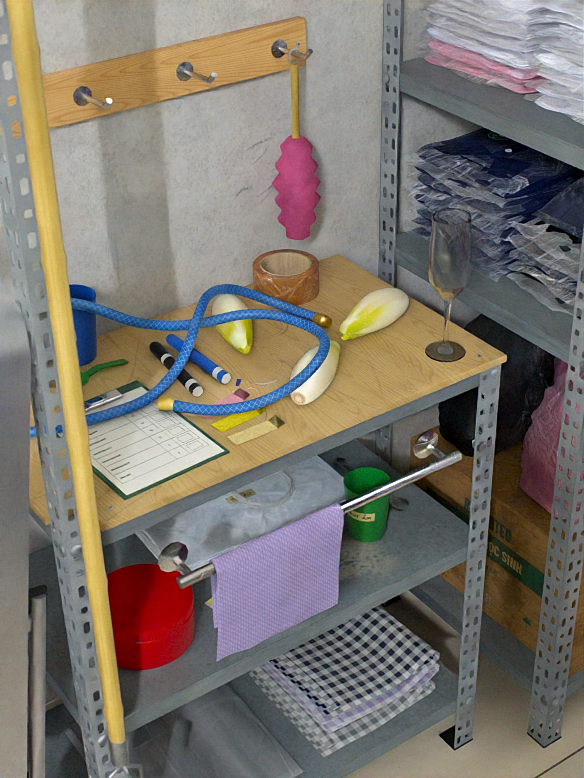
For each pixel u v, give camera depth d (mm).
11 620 1550
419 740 2308
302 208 1964
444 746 2296
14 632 1561
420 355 1876
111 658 1628
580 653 2247
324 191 2093
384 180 2128
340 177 2099
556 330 1928
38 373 1427
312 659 2199
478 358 1865
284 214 1989
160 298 1995
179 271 1994
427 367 1848
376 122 2092
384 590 1967
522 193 2003
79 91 1737
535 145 1811
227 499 2100
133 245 1923
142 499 1601
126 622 1808
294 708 2214
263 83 1930
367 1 1975
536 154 2095
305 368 1739
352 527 2048
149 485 1620
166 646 1816
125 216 1892
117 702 1671
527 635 2314
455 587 2461
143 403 1760
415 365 1853
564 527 2034
